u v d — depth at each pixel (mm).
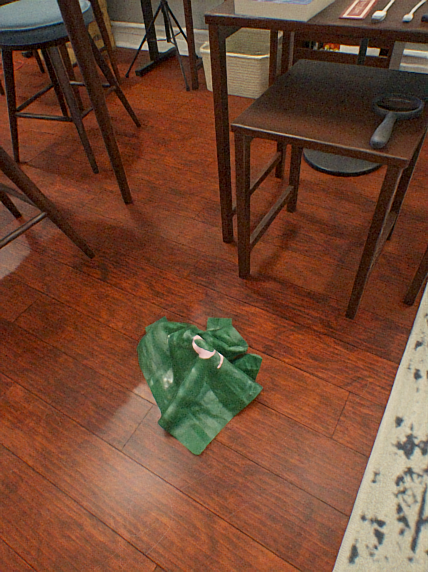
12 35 1161
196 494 700
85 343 937
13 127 1436
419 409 760
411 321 900
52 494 721
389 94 729
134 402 827
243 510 678
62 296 1044
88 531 677
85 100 1861
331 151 664
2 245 934
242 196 838
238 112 1649
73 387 862
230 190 1009
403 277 988
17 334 972
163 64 2080
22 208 1324
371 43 1440
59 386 867
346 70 843
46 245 1187
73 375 882
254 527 660
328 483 694
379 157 629
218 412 786
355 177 1281
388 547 621
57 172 1457
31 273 1112
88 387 859
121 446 768
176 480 719
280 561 626
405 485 676
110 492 715
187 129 1589
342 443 737
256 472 716
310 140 672
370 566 607
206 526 667
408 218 1130
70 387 863
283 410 788
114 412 816
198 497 697
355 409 777
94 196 1335
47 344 945
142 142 1551
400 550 617
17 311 1022
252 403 803
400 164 619
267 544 642
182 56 2134
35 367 905
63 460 760
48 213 1001
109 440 778
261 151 1433
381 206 686
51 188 1389
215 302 986
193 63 1743
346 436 745
